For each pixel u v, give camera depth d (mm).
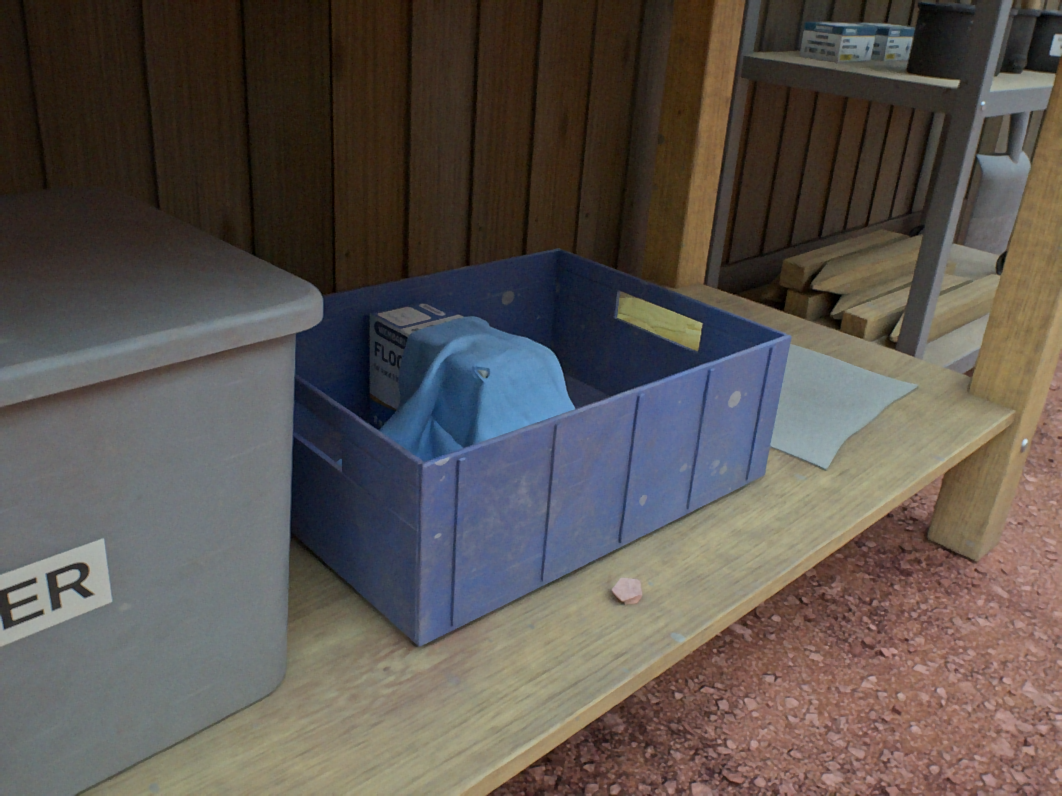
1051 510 1307
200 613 534
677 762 856
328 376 882
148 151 927
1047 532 1255
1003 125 2409
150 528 488
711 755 866
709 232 1416
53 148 859
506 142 1248
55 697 486
